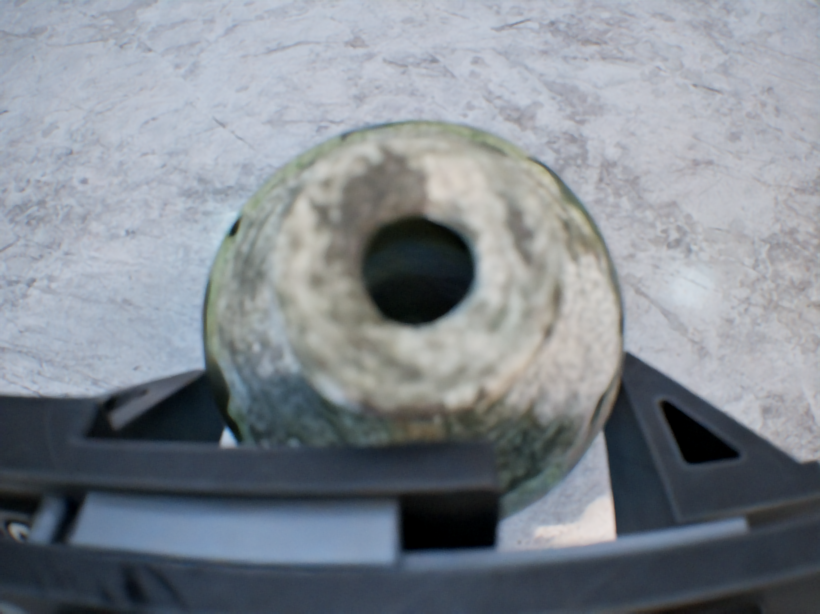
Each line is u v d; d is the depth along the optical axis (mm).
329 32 213
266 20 215
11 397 77
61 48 215
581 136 205
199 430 115
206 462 67
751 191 202
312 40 213
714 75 210
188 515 64
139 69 212
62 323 195
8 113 211
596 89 209
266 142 205
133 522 63
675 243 199
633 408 106
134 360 193
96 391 191
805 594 52
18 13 220
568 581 53
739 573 50
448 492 64
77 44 215
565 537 183
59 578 53
